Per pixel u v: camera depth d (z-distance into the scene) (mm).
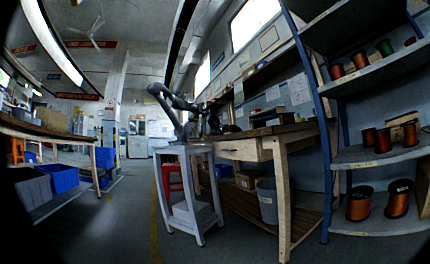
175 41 2460
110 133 2114
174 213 693
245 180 1344
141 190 1406
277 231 522
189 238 595
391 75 425
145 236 501
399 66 315
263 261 369
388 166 451
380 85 577
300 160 1107
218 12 2727
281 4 792
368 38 621
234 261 390
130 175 2073
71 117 3353
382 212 260
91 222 348
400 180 268
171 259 351
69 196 333
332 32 654
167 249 433
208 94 3182
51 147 2106
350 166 415
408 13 258
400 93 443
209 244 548
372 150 437
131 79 4879
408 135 240
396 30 407
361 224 288
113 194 1021
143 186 1586
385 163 280
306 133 626
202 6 2492
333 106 898
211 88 3046
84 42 2018
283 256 340
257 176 1349
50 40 760
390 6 318
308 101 1101
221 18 2878
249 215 764
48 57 1493
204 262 373
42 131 204
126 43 2764
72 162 1663
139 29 2636
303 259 310
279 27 1401
